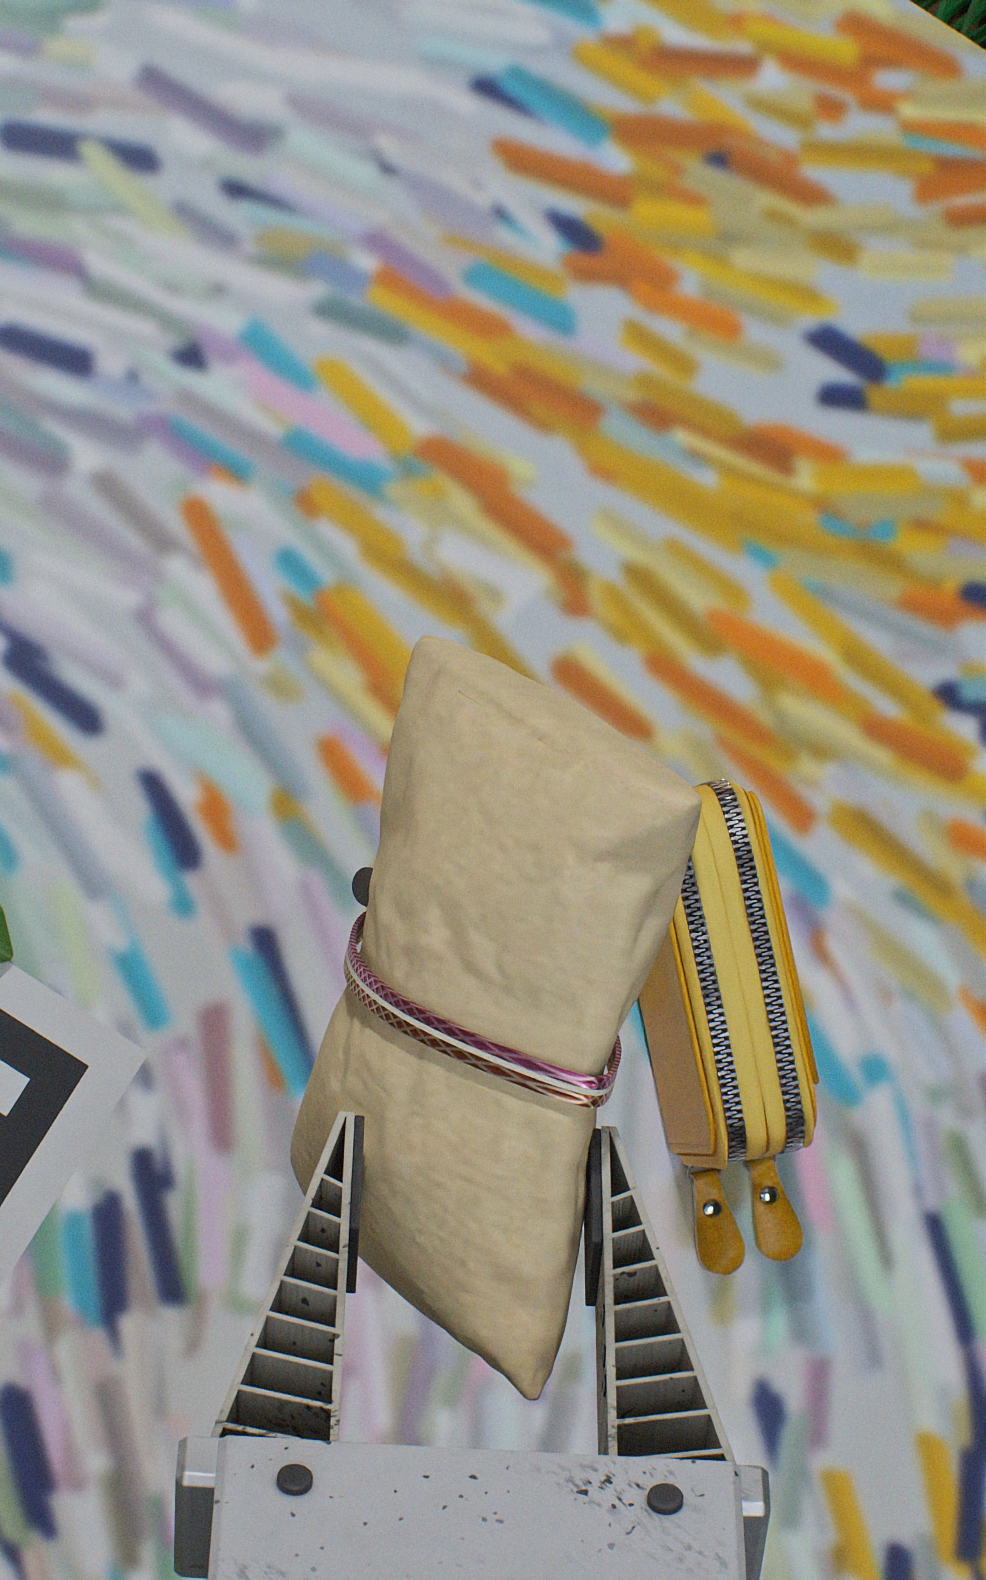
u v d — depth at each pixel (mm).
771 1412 1135
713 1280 1136
